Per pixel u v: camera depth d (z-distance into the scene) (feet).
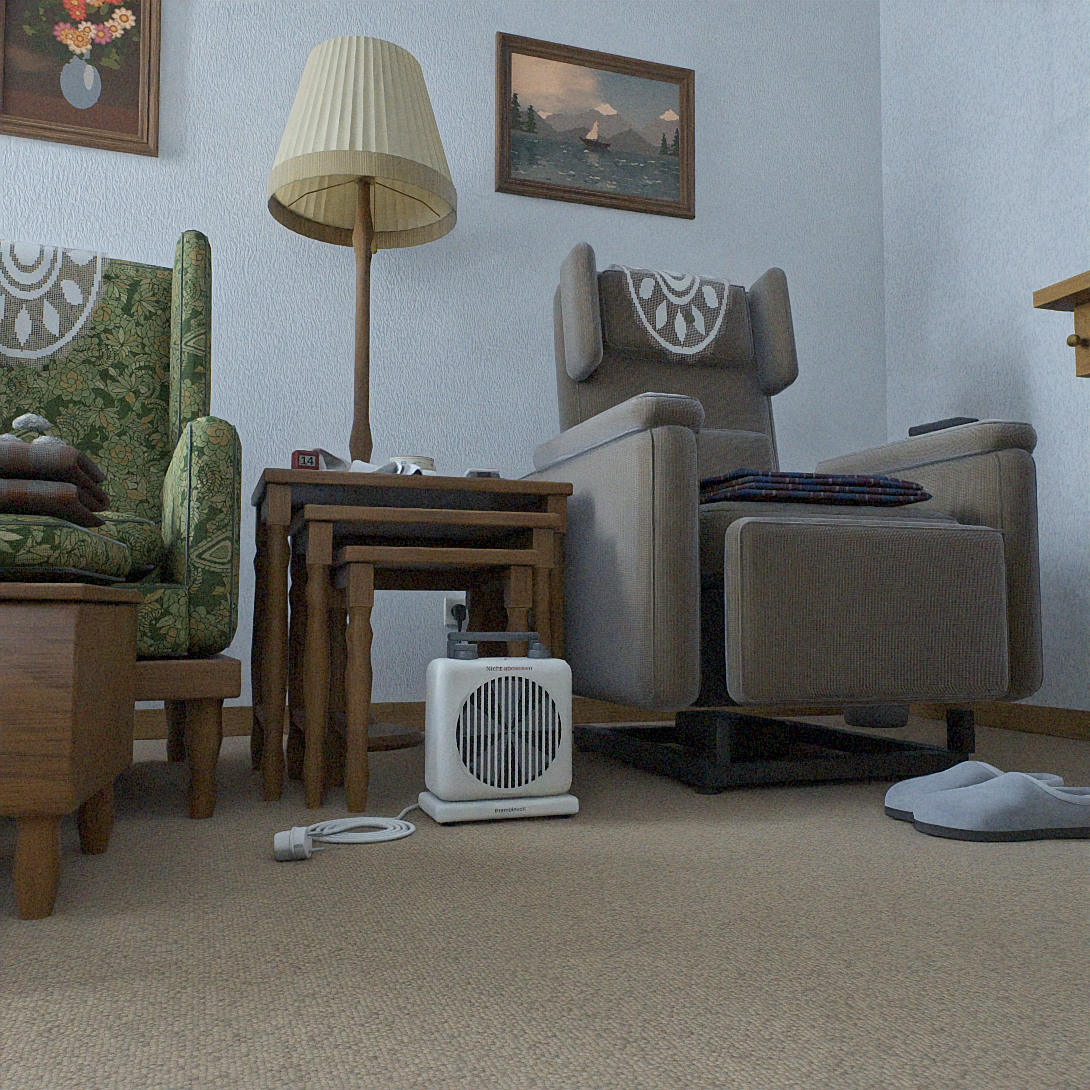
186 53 8.243
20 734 3.123
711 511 5.433
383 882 3.583
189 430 4.785
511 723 4.654
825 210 10.158
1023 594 5.795
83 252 6.791
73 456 3.322
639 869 3.771
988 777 4.742
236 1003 2.472
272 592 5.218
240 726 7.968
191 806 4.705
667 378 7.585
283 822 4.626
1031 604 5.805
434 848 4.106
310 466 5.468
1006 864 3.888
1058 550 8.167
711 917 3.175
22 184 7.779
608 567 5.521
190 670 4.625
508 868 3.781
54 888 3.195
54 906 3.305
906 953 2.851
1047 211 8.376
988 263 8.977
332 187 8.321
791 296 9.959
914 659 5.335
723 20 9.920
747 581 5.068
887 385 10.234
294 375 8.339
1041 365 8.383
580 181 9.291
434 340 8.747
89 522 3.878
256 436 8.206
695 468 5.200
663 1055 2.181
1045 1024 2.368
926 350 9.702
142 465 6.623
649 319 7.534
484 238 8.962
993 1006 2.472
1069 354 8.120
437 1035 2.281
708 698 5.356
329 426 8.403
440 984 2.594
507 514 5.323
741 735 6.324
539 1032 2.298
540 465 6.644
